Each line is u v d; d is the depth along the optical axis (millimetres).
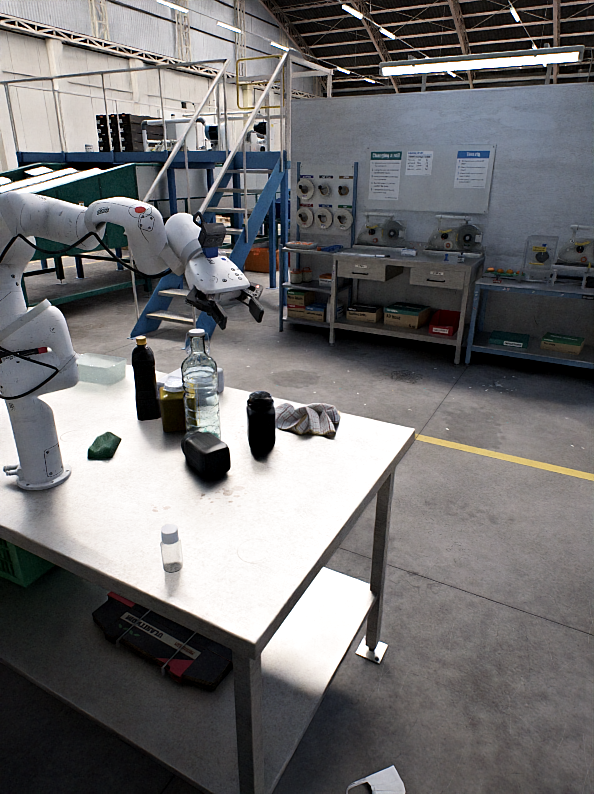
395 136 4863
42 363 1212
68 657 1549
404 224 4996
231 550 1086
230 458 1348
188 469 1377
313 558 1065
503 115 4409
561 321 4731
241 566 1043
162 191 6965
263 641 899
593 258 4212
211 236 968
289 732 1347
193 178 7440
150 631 1602
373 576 1774
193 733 1343
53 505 1227
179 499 1252
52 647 1581
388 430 1590
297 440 1528
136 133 10807
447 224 4909
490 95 4404
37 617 1686
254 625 908
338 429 1594
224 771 1259
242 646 890
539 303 4766
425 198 4908
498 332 4806
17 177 6930
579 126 4191
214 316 947
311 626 1660
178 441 1518
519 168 4484
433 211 4913
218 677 1470
